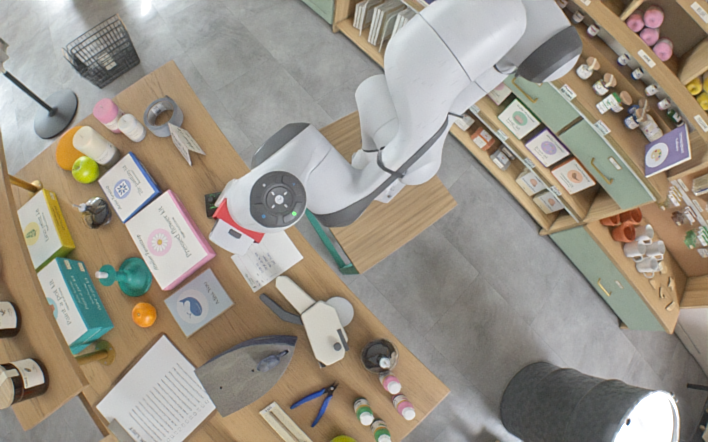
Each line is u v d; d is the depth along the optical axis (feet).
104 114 2.193
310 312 2.003
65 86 5.295
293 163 1.220
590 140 3.383
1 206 1.315
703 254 3.437
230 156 2.554
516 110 4.419
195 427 1.575
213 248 2.210
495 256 5.111
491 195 5.619
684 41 2.594
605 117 3.195
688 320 4.277
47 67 5.422
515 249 5.211
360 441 1.719
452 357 4.274
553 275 5.066
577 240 4.517
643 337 4.613
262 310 2.072
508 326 4.578
